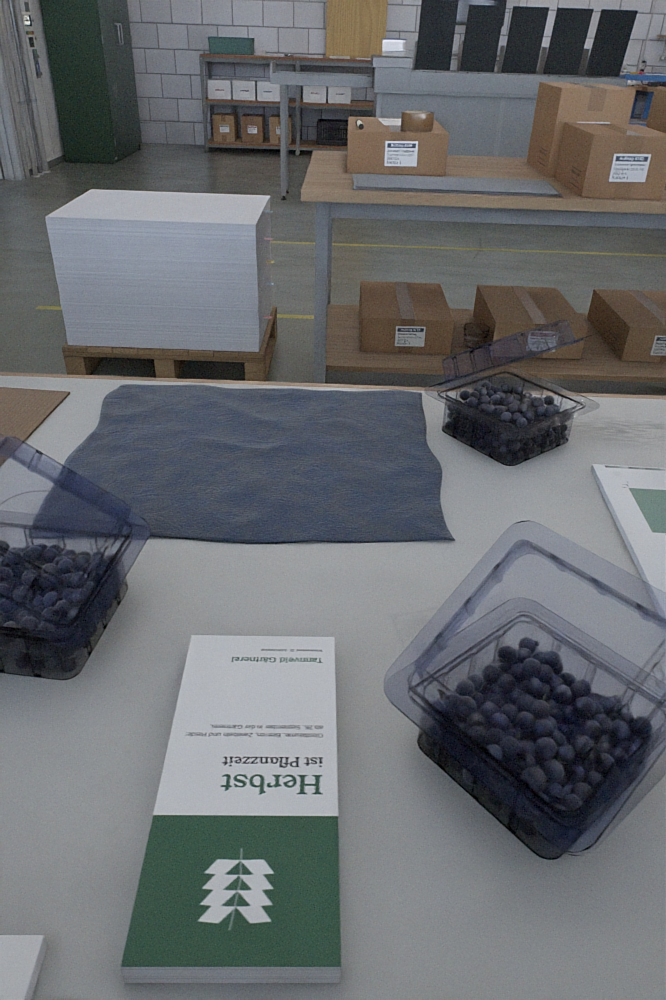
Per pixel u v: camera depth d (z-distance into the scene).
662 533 0.629
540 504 0.676
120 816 0.397
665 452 0.769
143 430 0.771
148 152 7.561
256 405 0.833
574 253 4.490
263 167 6.954
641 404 0.869
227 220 2.407
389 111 5.022
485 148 5.136
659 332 2.404
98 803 0.403
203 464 0.716
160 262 2.448
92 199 2.631
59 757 0.427
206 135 7.606
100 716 0.454
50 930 0.346
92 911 0.354
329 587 0.566
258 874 0.356
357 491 0.681
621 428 0.814
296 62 7.225
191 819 0.380
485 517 0.655
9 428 0.765
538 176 2.299
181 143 8.134
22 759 0.426
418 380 2.765
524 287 2.743
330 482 0.690
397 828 0.396
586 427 0.813
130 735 0.442
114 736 0.441
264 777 0.403
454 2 4.677
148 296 2.512
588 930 0.353
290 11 7.433
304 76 5.185
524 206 1.995
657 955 0.344
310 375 2.775
